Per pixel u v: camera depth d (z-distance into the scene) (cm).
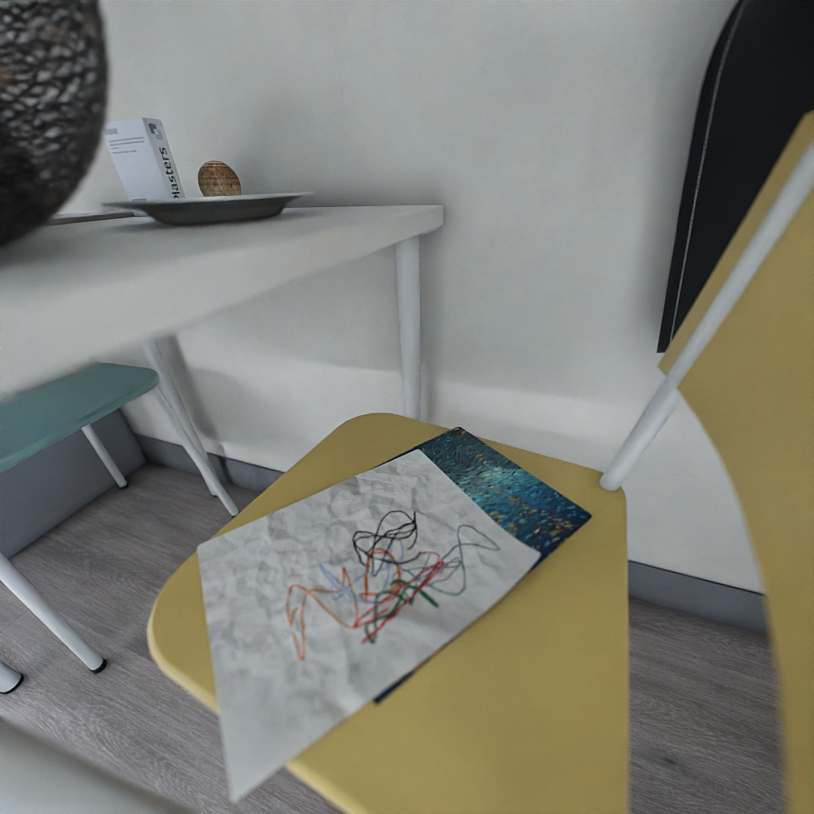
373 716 23.9
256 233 22.6
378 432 51.7
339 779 21.3
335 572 33.0
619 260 43.9
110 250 18.2
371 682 25.5
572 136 39.2
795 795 10.3
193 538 91.1
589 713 23.6
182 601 31.1
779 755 52.9
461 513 38.4
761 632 67.3
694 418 51.0
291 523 38.0
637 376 50.6
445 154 44.2
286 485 43.0
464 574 32.3
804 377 18.7
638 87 35.4
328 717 23.9
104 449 98.1
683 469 55.7
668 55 33.5
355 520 38.0
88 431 92.6
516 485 41.8
